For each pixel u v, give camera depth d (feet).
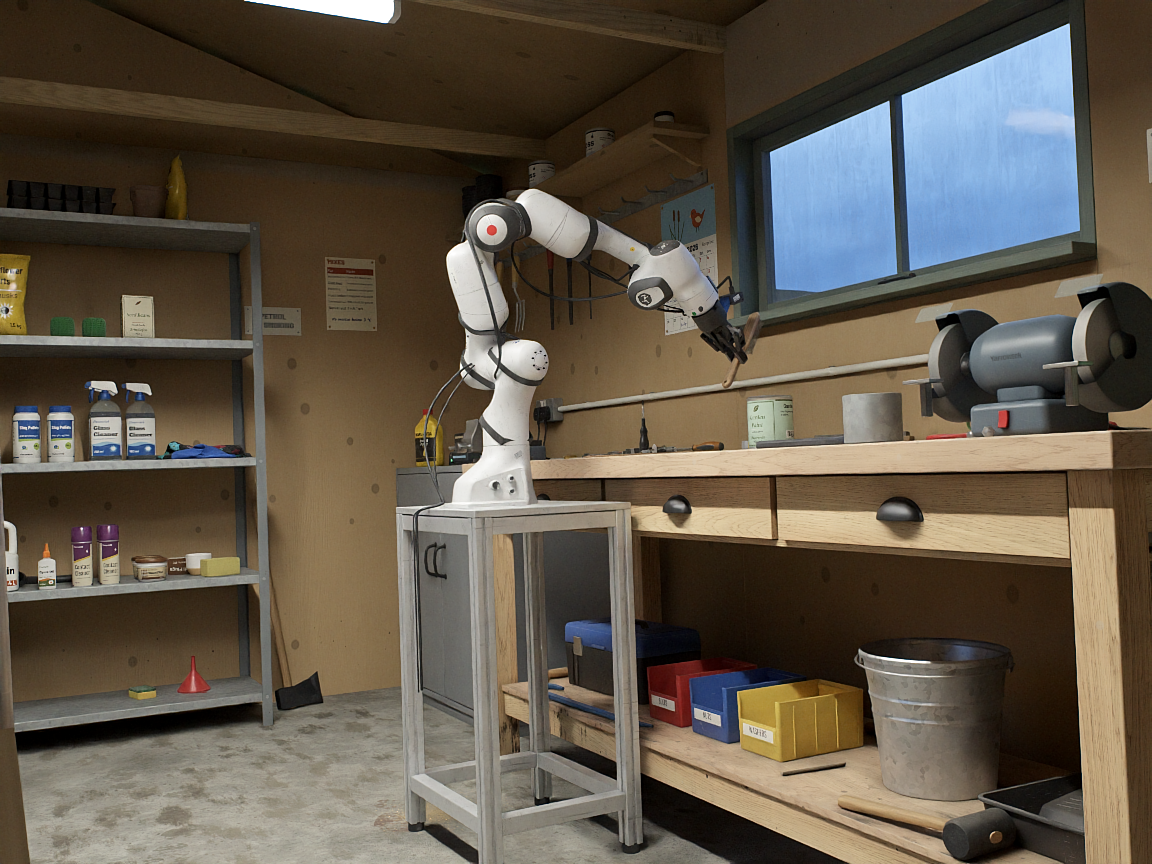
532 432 14.594
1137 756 4.804
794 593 9.890
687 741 8.290
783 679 8.731
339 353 14.845
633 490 8.451
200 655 13.851
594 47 11.997
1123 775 4.780
